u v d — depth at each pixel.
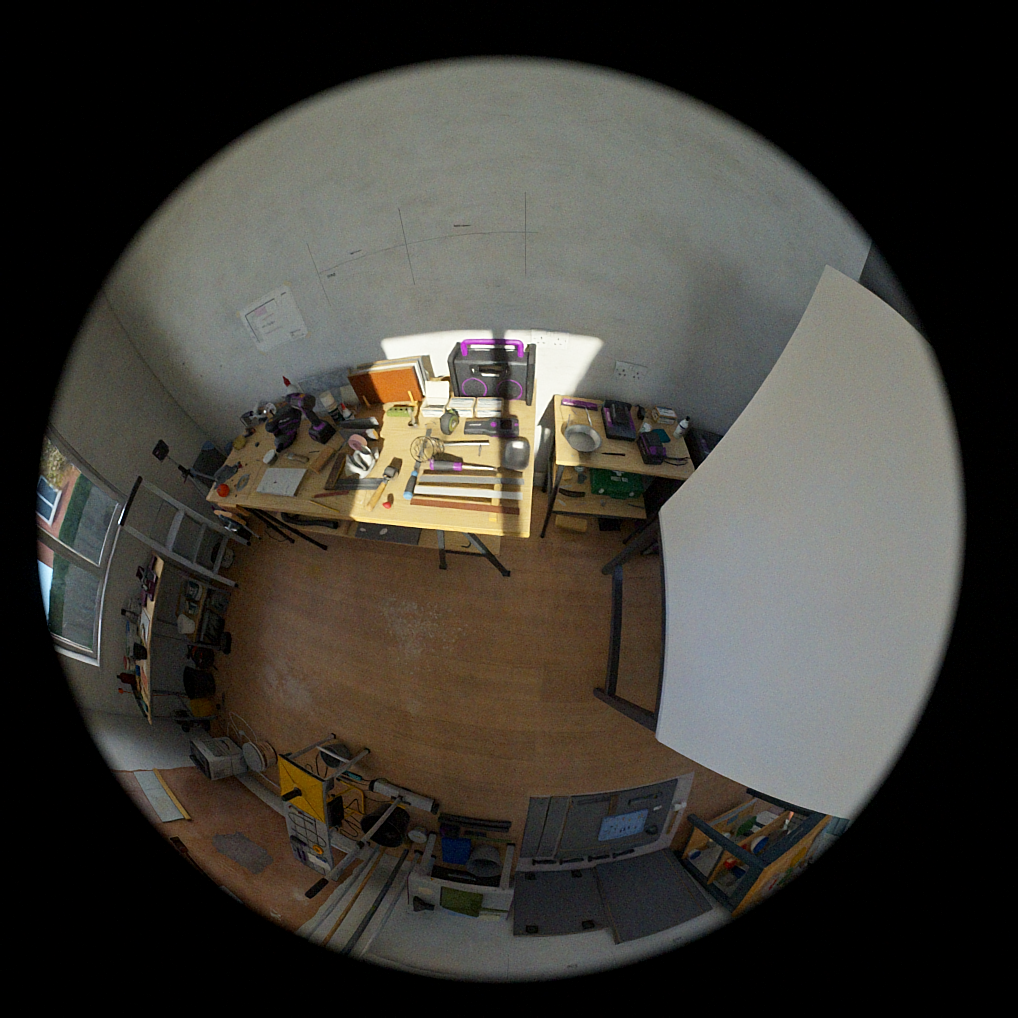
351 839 0.617
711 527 0.528
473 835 0.727
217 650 1.188
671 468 0.879
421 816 0.814
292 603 1.432
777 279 0.274
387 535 1.299
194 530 1.321
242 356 0.784
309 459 0.869
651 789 0.812
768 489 0.333
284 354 0.853
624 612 1.374
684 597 0.605
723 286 0.432
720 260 0.352
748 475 0.395
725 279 0.404
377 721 1.117
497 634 1.361
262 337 0.723
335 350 0.891
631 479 1.251
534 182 0.303
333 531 1.343
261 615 1.375
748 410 0.375
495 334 0.851
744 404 0.840
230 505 0.801
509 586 1.481
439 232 0.475
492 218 0.432
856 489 0.124
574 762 0.993
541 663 1.278
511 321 0.793
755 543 0.364
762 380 0.683
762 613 0.309
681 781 0.803
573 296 0.666
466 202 0.378
